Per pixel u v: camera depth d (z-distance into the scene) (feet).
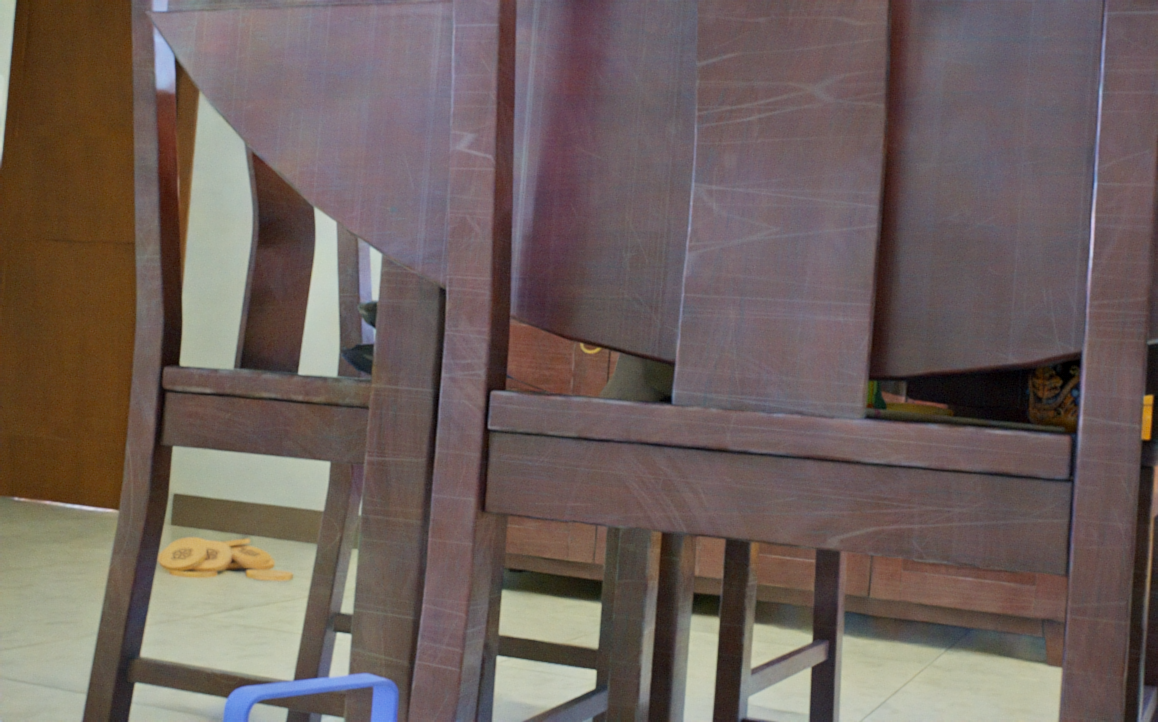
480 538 3.130
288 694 2.437
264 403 4.630
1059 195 2.900
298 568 11.191
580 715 5.171
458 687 3.077
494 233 3.106
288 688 2.456
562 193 3.315
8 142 15.030
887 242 3.026
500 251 3.138
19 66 15.033
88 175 14.604
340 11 3.572
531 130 3.354
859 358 2.884
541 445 3.091
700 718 6.945
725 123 3.022
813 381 2.910
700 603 10.940
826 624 6.244
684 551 5.778
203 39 3.725
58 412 14.579
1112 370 2.672
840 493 2.864
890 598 9.564
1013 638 10.364
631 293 3.237
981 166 2.962
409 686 3.808
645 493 3.004
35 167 14.873
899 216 3.019
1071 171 2.894
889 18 2.875
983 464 2.744
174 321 4.803
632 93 3.264
